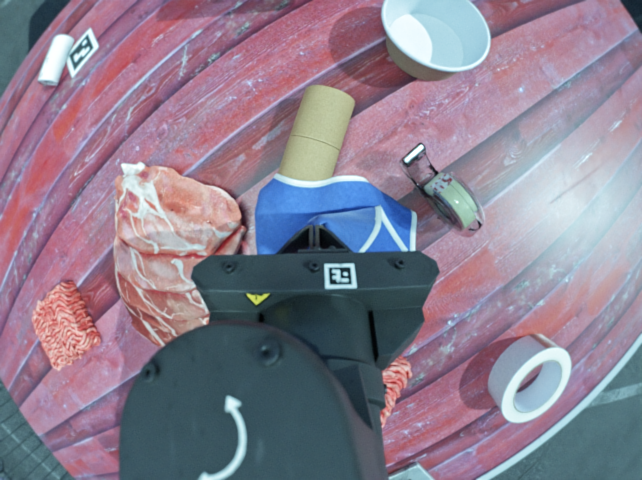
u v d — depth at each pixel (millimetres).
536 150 301
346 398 57
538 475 1293
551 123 295
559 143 297
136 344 352
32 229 344
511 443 348
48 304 309
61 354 319
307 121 265
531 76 289
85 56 308
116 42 305
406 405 343
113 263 340
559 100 290
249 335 66
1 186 341
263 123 313
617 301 315
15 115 324
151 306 301
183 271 287
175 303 299
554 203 307
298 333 131
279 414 52
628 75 268
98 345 358
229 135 316
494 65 292
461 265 321
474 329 329
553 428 347
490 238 316
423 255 140
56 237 342
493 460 353
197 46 305
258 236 302
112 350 357
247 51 304
